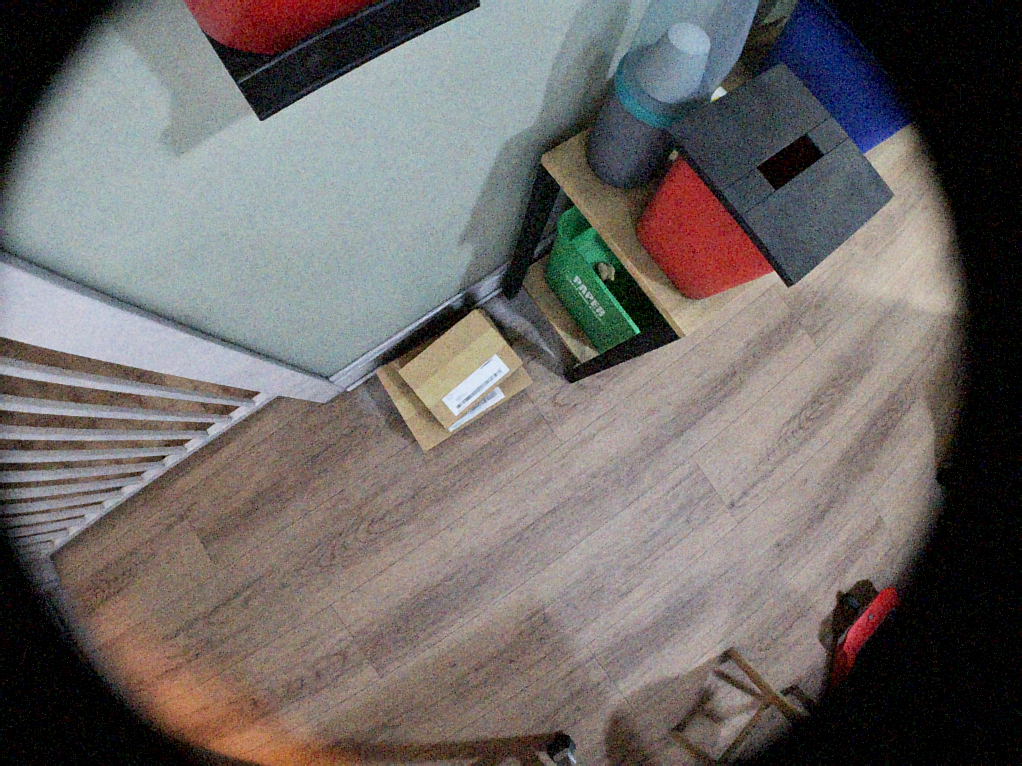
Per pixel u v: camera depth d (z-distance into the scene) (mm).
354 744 978
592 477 1109
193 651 1012
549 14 387
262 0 139
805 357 1173
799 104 386
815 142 378
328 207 457
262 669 1009
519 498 1098
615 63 536
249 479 1097
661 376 1158
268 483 1096
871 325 1193
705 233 434
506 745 983
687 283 519
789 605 1048
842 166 374
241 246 423
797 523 1089
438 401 911
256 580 1051
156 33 208
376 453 1114
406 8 161
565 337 1082
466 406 910
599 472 1111
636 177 542
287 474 1101
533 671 1020
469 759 975
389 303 823
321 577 1056
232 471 1100
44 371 468
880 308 1204
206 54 239
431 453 1115
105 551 1052
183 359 505
